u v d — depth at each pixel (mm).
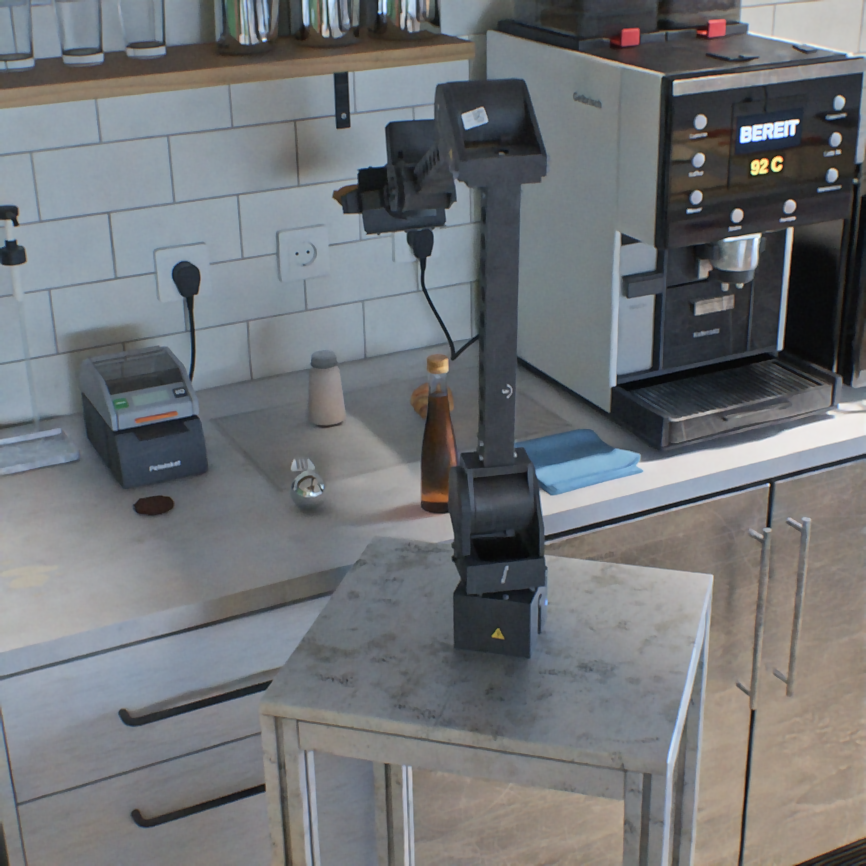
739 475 2066
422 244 2404
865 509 2217
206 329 2330
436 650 1561
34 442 2175
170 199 2225
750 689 2193
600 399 2199
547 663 1534
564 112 2127
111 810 1796
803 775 2382
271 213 2307
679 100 1893
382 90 2316
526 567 1525
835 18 2662
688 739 1752
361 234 2392
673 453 2103
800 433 2158
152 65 1986
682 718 1500
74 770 1751
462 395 2317
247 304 2345
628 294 2108
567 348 2257
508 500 1520
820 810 2435
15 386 2223
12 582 1796
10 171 2104
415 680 1510
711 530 2088
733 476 2061
